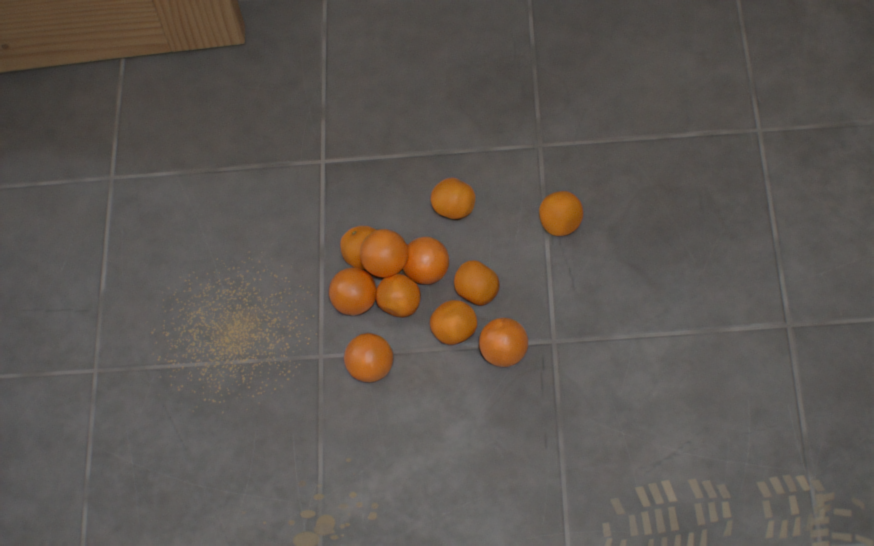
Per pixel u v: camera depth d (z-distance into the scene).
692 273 2.105
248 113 2.295
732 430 1.992
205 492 2.015
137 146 2.285
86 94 2.339
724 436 1.989
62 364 2.122
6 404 2.101
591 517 1.953
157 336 2.130
